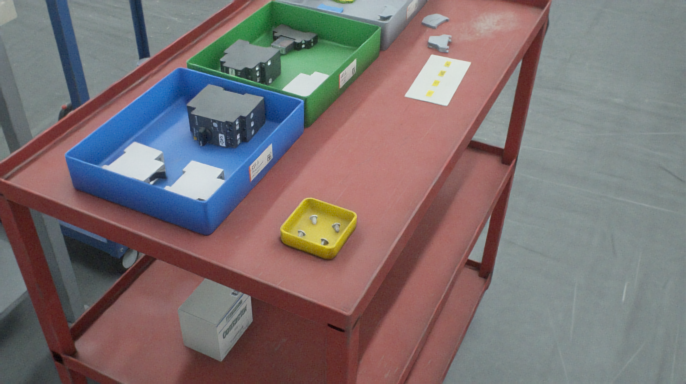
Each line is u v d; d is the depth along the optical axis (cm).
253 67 112.6
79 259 211.8
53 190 96.6
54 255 175.7
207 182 94.7
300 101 104.2
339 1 141.2
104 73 294.7
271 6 130.2
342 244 87.7
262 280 81.1
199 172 96.4
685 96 284.4
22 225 101.0
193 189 93.6
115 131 101.6
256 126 106.0
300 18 129.0
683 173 246.0
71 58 156.9
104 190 93.7
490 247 178.0
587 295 202.3
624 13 341.5
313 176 99.4
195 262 84.7
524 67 146.5
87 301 199.1
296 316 127.2
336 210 91.3
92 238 195.7
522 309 198.1
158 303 129.3
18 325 192.4
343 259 86.9
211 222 88.9
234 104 104.3
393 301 130.1
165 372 117.8
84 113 109.4
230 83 108.3
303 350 121.5
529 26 135.0
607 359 185.3
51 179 98.4
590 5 348.0
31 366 182.2
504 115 272.9
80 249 215.0
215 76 109.1
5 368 181.6
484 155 164.6
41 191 96.4
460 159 163.4
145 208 92.0
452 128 108.7
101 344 122.1
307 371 118.2
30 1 346.6
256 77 114.4
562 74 296.9
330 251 85.6
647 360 185.1
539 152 254.7
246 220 92.2
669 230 223.6
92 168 92.1
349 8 139.6
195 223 89.1
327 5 140.6
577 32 326.0
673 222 226.5
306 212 92.9
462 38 131.1
